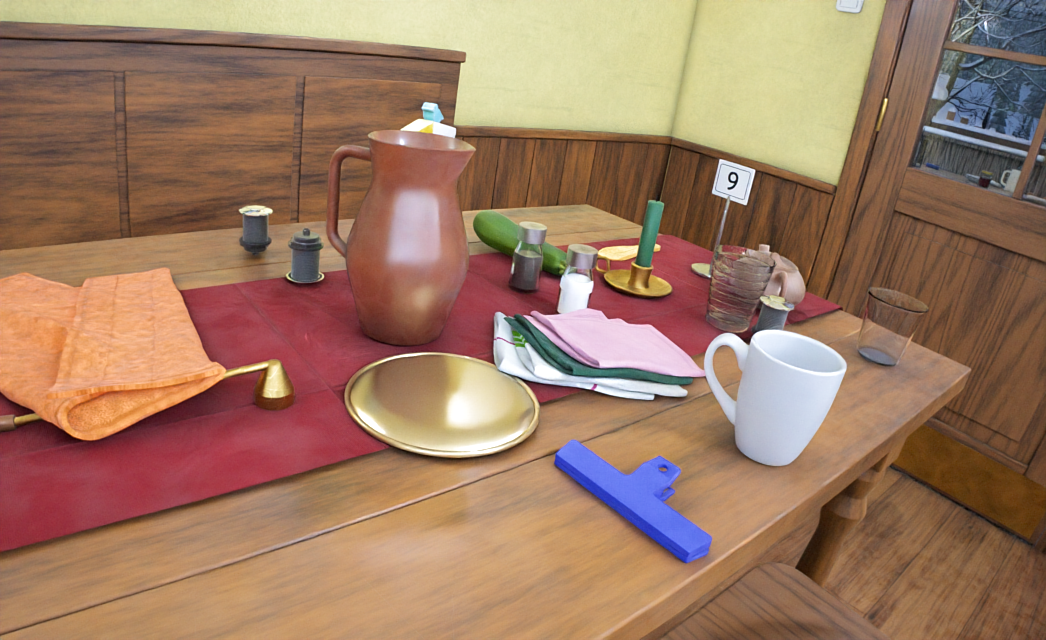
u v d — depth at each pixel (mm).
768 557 1548
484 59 1850
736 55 2212
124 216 1355
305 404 545
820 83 1996
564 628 373
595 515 474
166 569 364
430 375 597
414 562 406
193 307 679
